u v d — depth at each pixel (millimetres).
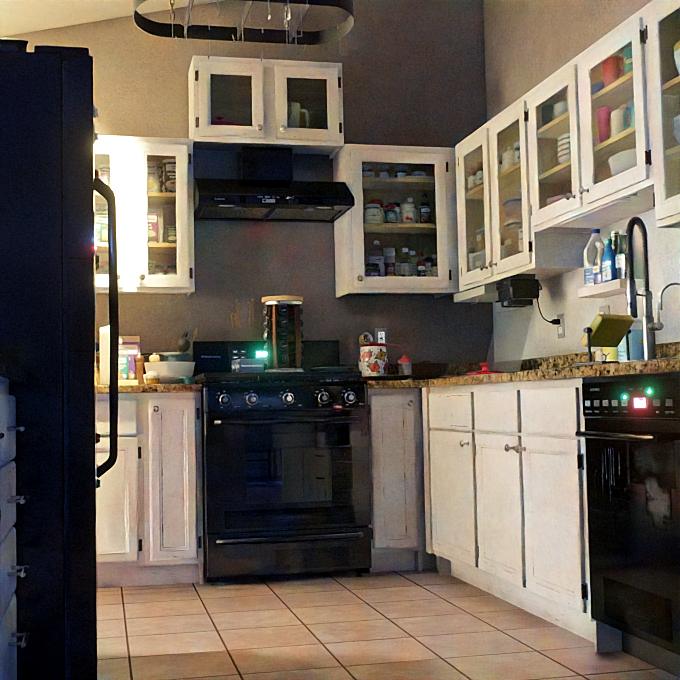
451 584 4635
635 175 3563
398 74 5731
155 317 5352
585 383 3336
